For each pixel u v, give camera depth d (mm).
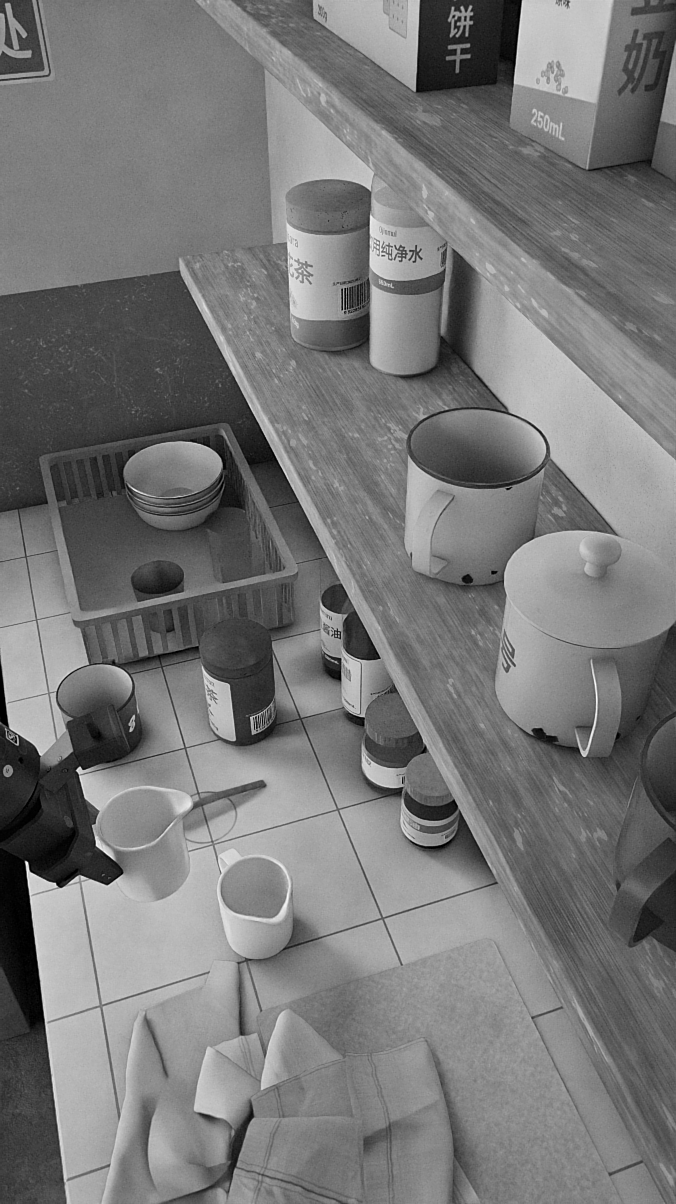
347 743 1253
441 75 501
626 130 414
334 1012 993
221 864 1072
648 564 554
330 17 593
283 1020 967
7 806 801
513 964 1033
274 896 1076
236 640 1189
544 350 770
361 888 1100
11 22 1203
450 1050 965
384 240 812
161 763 1231
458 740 580
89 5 1219
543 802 547
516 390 830
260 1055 962
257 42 616
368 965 1033
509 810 543
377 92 504
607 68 393
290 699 1309
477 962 1032
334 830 1157
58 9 1211
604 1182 878
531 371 798
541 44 423
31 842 832
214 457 1547
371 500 754
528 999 1005
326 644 1296
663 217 381
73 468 1559
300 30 600
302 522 1591
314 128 1184
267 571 1475
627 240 365
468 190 403
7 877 1938
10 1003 1716
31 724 1278
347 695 1243
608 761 568
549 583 539
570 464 770
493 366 862
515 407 839
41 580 1488
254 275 1051
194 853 1134
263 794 1195
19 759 814
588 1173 884
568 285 337
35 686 1328
